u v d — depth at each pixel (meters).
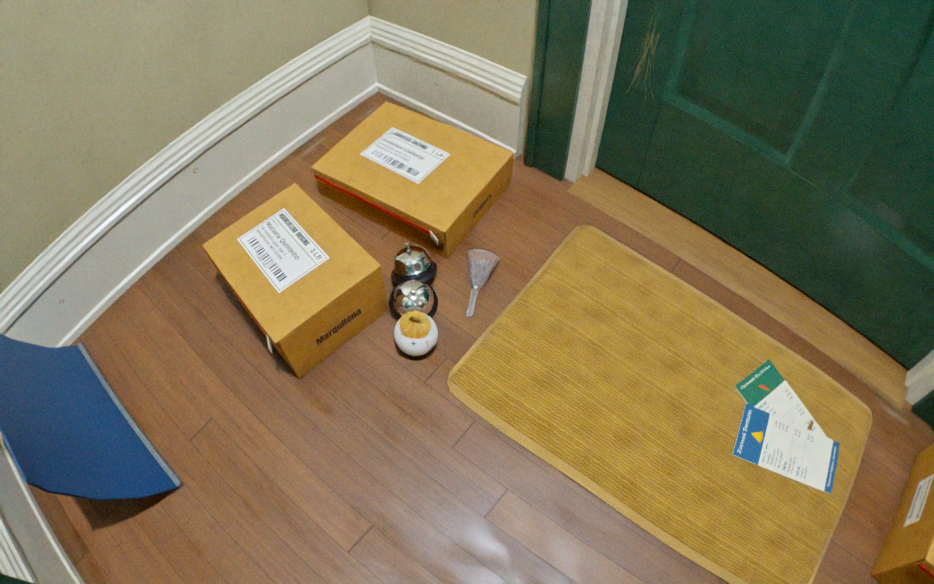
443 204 1.007
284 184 1.165
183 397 0.887
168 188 0.991
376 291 0.915
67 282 0.879
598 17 0.829
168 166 0.964
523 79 1.035
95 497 0.628
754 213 0.954
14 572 0.516
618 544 0.749
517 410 0.863
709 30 0.774
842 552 0.697
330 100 1.237
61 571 0.649
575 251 1.036
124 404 0.875
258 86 1.053
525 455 0.835
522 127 1.140
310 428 0.861
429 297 0.946
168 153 0.955
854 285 0.872
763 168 0.875
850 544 0.703
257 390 0.898
